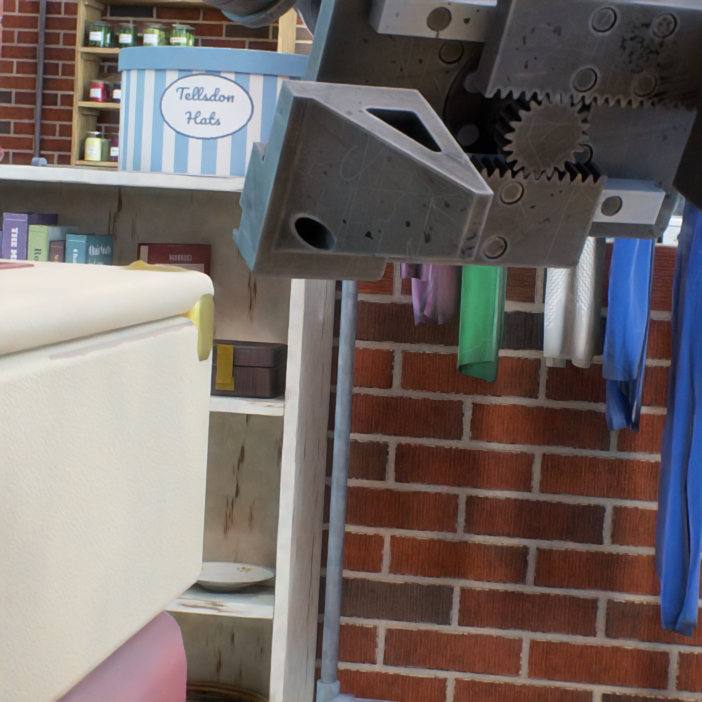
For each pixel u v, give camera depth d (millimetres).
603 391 2832
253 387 2634
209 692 2927
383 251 412
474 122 463
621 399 2428
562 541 2857
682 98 456
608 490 2841
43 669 283
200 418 378
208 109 2573
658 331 2816
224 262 2879
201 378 377
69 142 8911
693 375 2336
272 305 2873
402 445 2879
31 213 2767
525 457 2855
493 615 2878
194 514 379
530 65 437
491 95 438
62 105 8903
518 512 2862
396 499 2886
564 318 2346
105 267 377
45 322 273
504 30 429
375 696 2912
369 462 2888
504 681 2886
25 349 276
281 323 2873
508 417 2855
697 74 454
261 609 2628
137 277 343
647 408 2829
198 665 2926
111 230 2899
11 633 266
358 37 438
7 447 259
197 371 373
